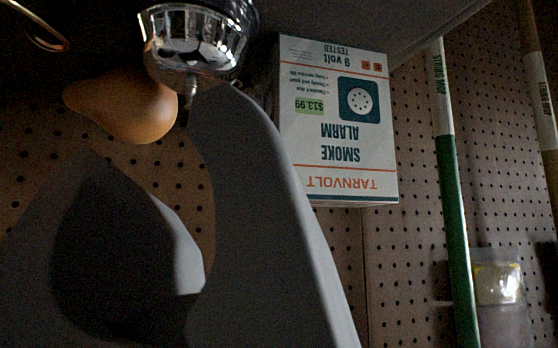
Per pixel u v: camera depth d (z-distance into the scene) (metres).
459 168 0.501
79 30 0.206
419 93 0.503
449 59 0.547
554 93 0.644
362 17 0.193
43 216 0.079
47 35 0.184
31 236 0.074
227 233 0.055
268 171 0.061
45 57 0.240
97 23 0.199
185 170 0.347
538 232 0.538
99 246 0.082
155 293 0.096
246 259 0.051
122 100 0.216
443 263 0.450
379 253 0.415
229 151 0.069
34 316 0.057
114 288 0.079
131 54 0.235
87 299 0.067
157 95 0.232
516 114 0.584
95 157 0.106
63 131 0.312
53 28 0.158
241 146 0.069
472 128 0.532
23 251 0.071
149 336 0.060
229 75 0.179
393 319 0.402
